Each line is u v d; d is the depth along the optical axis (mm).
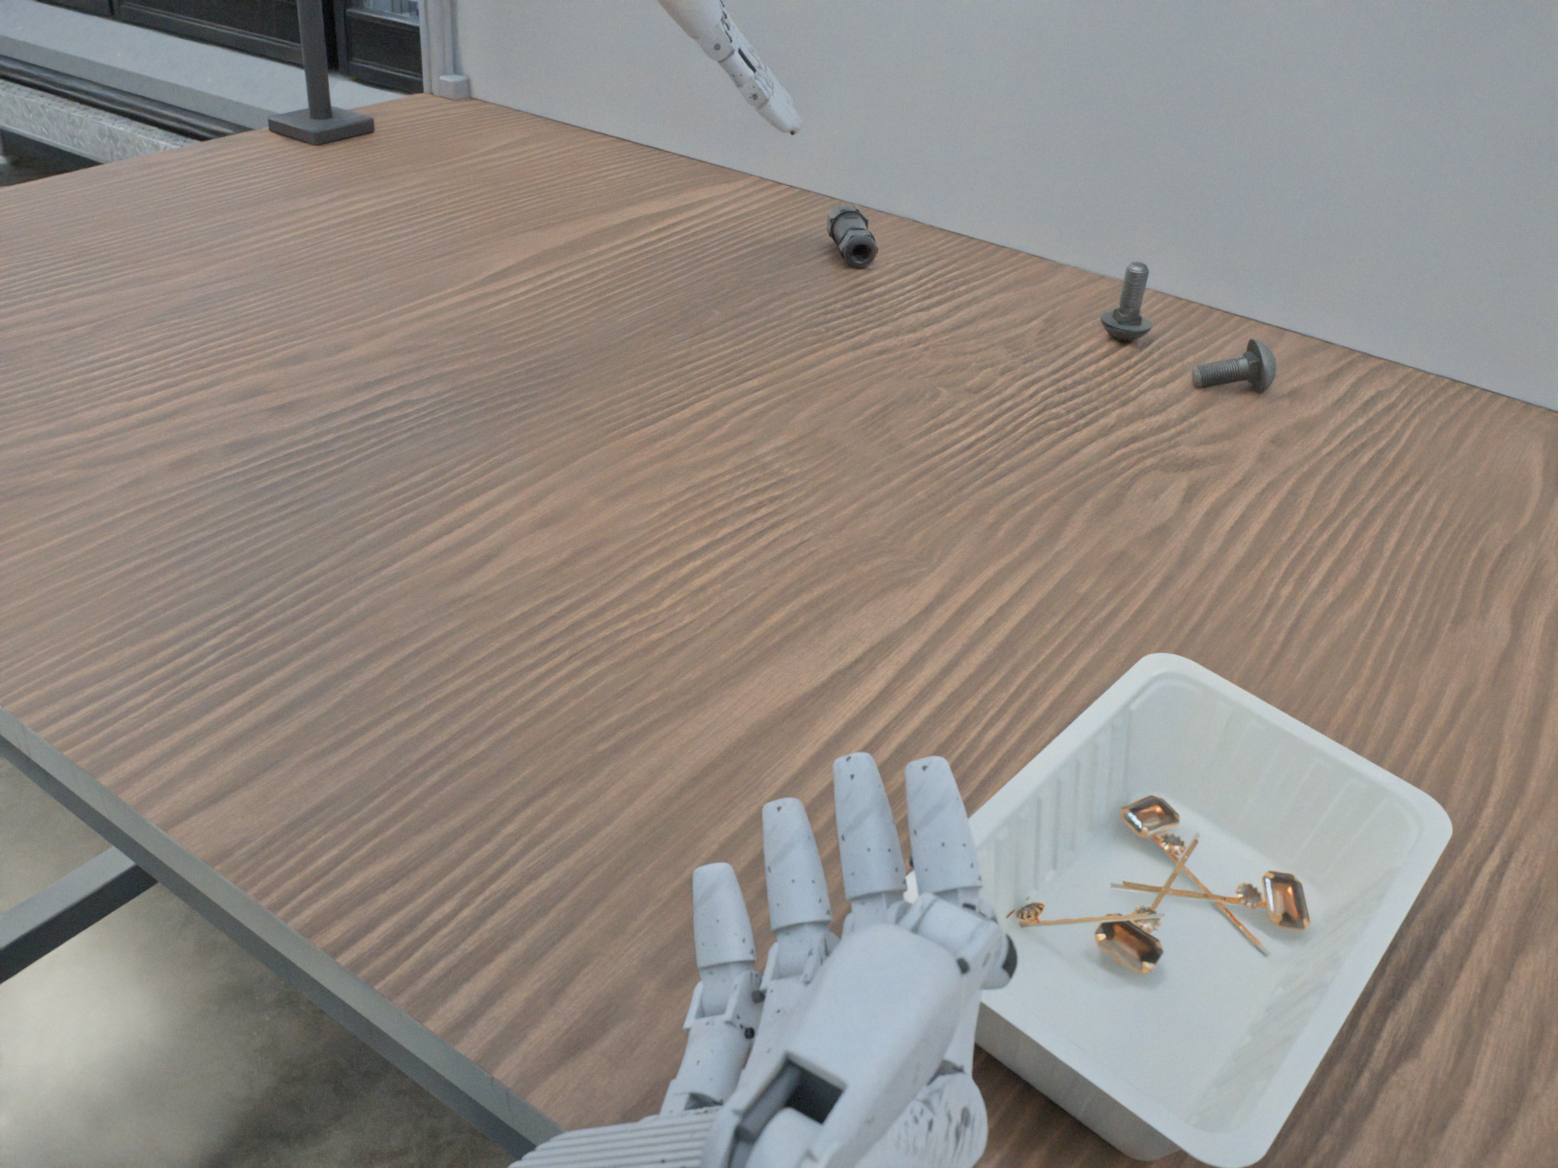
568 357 737
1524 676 548
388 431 652
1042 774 399
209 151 1003
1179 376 778
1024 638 545
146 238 845
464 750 464
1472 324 787
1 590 520
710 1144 185
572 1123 346
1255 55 793
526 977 384
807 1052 190
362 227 886
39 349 701
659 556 576
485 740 469
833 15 943
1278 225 829
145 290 775
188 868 422
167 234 853
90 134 3096
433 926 397
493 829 433
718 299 823
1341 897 423
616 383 714
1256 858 443
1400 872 388
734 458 654
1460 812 474
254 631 511
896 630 543
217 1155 1182
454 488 611
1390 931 368
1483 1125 364
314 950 390
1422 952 417
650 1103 353
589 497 613
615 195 977
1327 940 393
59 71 3221
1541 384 779
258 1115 1219
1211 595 583
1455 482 692
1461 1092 373
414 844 425
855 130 973
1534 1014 398
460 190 963
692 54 1025
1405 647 560
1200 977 400
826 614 549
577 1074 359
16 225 850
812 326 798
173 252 828
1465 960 415
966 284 877
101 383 673
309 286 796
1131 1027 382
